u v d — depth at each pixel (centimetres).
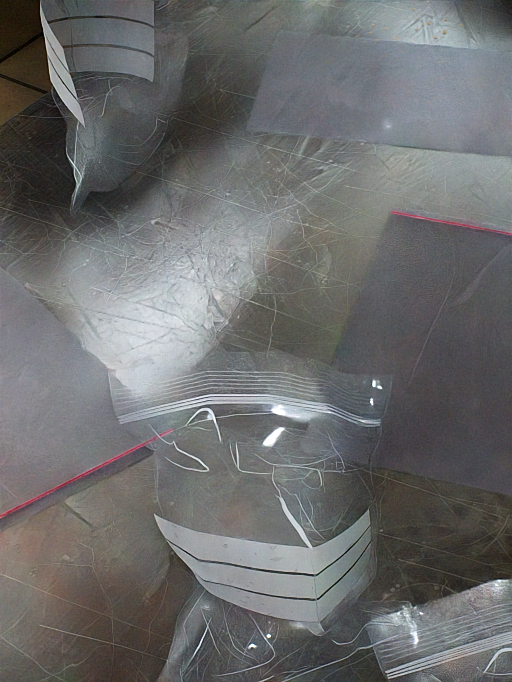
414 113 120.1
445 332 100.9
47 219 109.6
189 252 106.9
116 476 91.1
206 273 105.2
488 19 131.0
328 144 116.8
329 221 109.7
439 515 89.0
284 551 70.8
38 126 118.4
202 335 100.5
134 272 105.3
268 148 116.4
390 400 96.1
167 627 82.9
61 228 108.9
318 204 111.2
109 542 87.3
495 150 116.4
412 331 100.9
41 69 171.1
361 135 117.8
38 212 110.2
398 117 119.7
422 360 98.9
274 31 129.2
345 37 128.5
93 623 83.0
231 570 73.4
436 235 108.6
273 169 114.4
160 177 113.5
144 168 114.3
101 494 90.0
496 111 120.4
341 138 117.4
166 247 107.3
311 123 118.9
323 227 109.2
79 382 97.1
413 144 116.9
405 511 89.2
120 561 86.3
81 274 105.1
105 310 102.3
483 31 129.5
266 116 119.6
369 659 81.4
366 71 124.6
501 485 90.8
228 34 128.8
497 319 101.9
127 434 93.7
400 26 130.0
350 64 125.4
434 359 98.9
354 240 108.1
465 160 115.4
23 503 89.4
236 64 125.2
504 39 128.5
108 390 96.6
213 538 72.4
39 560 86.3
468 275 105.3
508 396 96.4
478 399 96.2
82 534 87.7
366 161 115.2
